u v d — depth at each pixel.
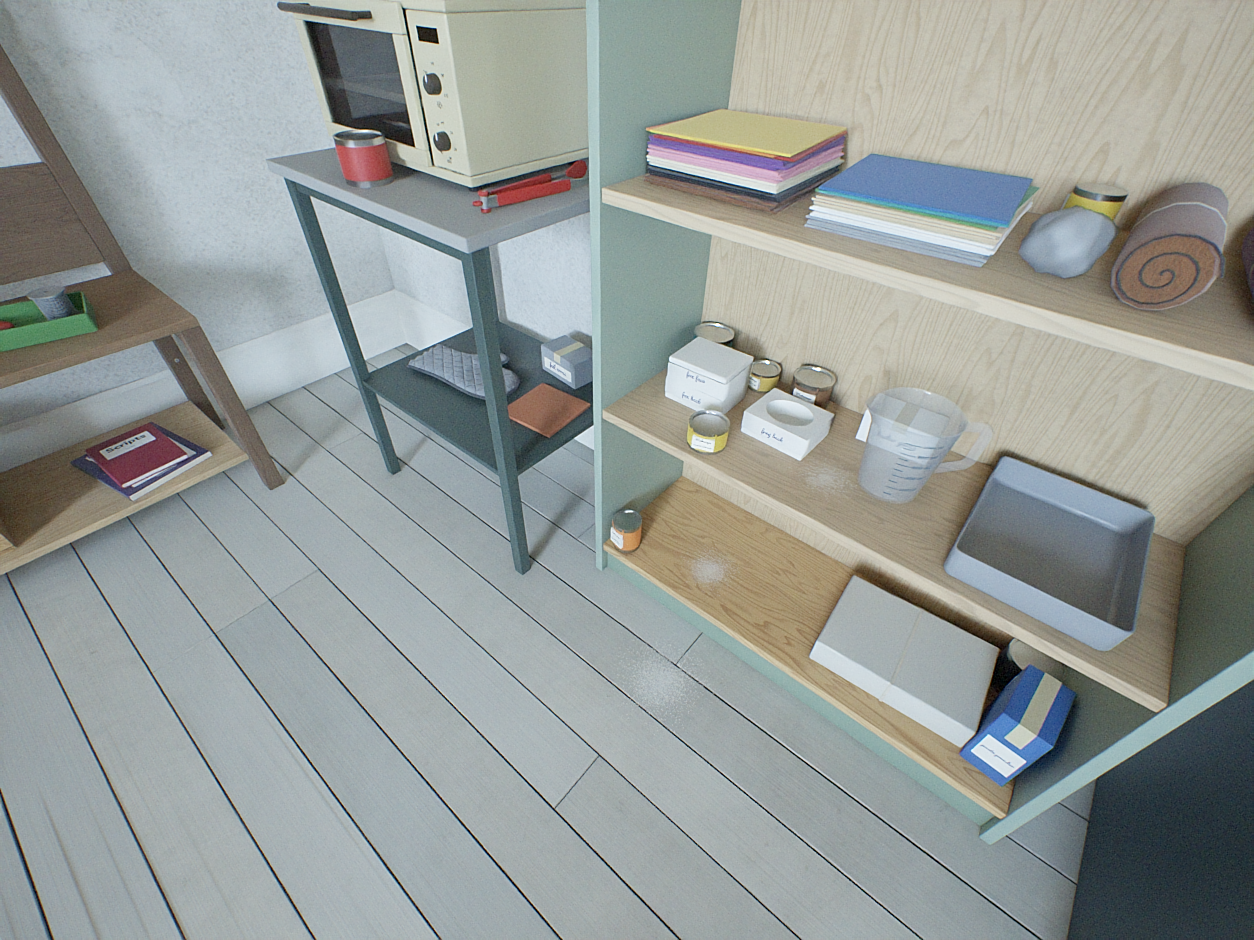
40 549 1.224
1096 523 0.844
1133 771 0.935
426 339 2.032
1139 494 0.826
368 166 0.932
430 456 1.660
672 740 1.066
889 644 1.049
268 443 1.687
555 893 0.887
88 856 0.912
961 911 0.884
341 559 1.368
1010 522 0.841
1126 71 0.629
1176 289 0.500
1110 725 0.739
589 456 1.677
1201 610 0.685
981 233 0.580
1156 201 0.597
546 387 1.367
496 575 1.343
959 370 0.899
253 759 1.025
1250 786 0.688
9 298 1.313
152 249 1.468
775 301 1.045
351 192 0.931
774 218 0.702
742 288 1.077
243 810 0.964
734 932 0.857
